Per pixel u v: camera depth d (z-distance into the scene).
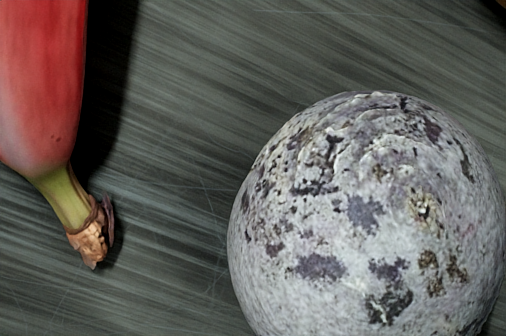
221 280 0.404
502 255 0.373
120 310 0.386
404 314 0.352
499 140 0.461
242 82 0.401
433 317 0.358
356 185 0.350
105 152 0.378
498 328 0.471
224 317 0.406
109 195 0.380
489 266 0.366
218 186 0.400
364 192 0.349
